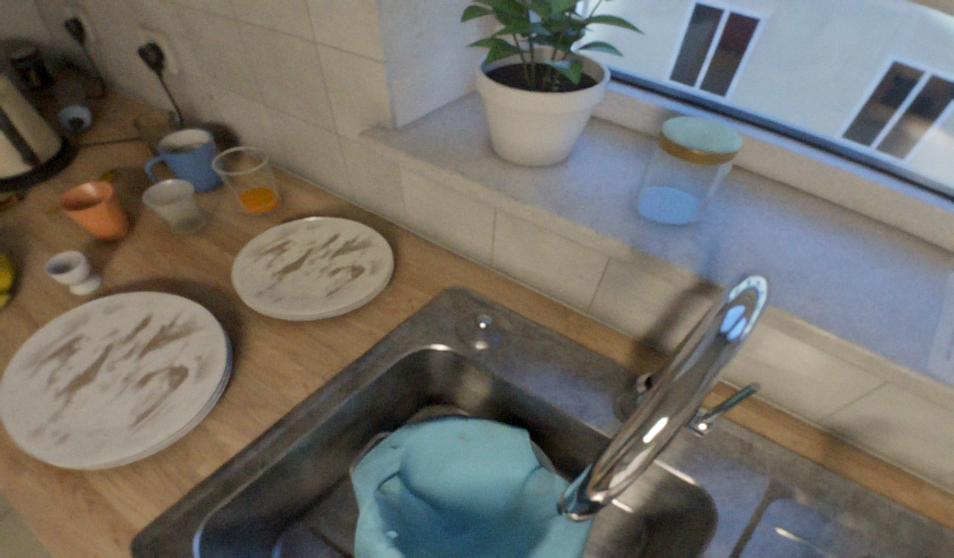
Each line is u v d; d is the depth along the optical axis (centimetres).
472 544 59.6
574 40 46.3
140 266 69.6
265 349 61.5
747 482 52.4
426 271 71.3
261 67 66.5
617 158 59.1
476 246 70.1
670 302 56.4
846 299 45.7
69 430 50.2
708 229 51.4
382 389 62.2
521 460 65.3
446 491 65.7
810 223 52.9
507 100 48.4
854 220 53.7
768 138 55.2
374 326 64.5
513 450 64.3
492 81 48.1
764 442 55.5
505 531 60.2
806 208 54.6
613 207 53.0
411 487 62.5
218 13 62.4
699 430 50.6
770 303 45.0
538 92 51.5
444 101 65.3
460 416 63.6
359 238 71.6
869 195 52.2
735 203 54.5
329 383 58.3
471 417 63.5
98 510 47.0
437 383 70.6
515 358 61.9
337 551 60.7
